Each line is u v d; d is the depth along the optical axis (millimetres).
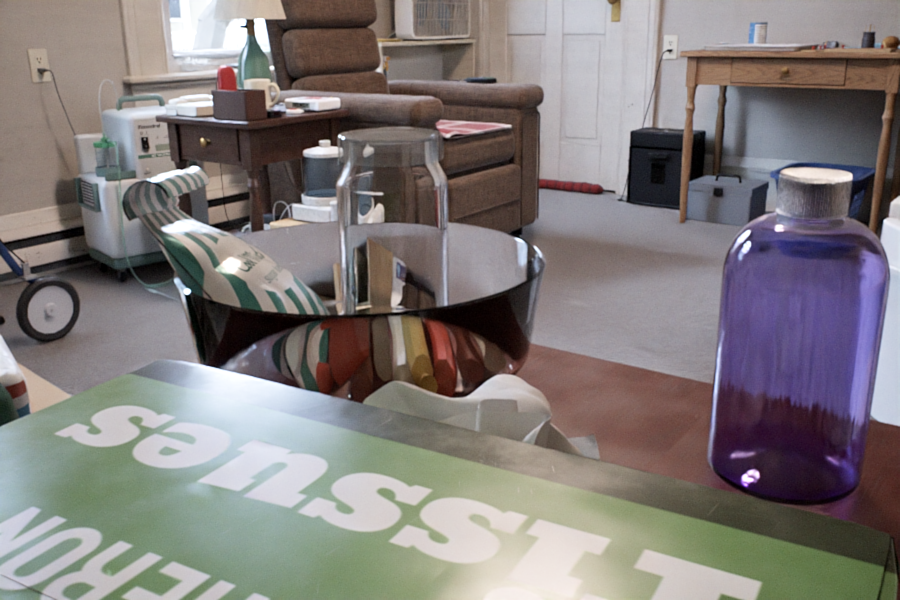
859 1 3676
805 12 3808
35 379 1330
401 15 4359
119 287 3028
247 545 184
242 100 2504
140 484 209
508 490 204
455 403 323
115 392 262
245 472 214
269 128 2616
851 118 3809
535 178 3481
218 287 430
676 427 424
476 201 3114
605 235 3672
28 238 3090
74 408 252
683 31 4138
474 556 179
